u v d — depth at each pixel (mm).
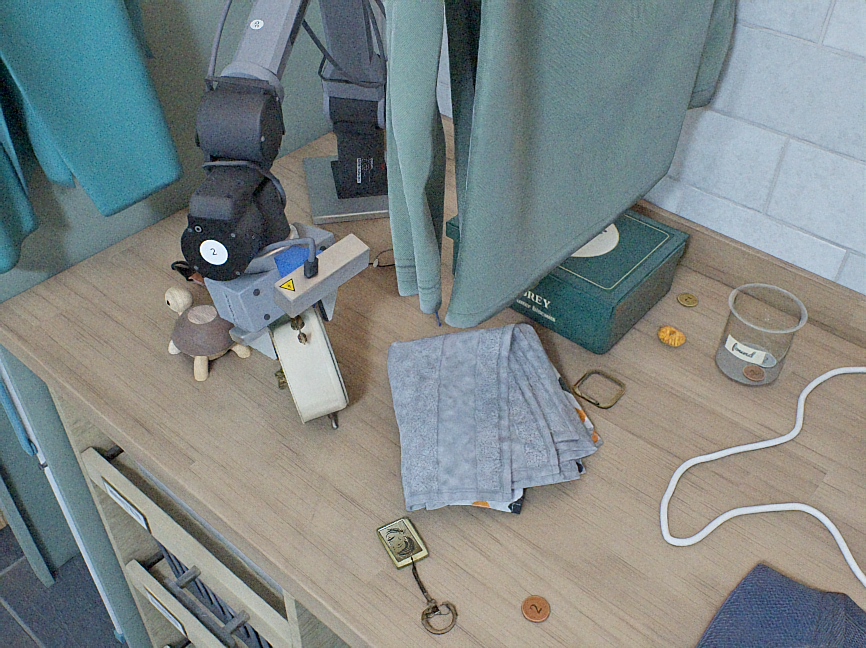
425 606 743
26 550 1688
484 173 603
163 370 949
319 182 1212
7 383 1199
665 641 723
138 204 1122
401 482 841
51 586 1773
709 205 1051
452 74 572
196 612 1048
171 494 1169
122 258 1095
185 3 1040
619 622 735
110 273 1073
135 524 1364
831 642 696
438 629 728
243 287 762
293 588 774
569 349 985
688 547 792
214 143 709
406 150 535
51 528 1735
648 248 990
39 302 1030
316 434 885
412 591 754
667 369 964
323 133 1334
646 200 1110
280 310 792
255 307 772
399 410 856
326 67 1082
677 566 777
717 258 1063
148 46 977
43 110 846
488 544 791
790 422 908
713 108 984
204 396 921
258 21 761
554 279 950
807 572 775
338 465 855
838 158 917
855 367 962
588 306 937
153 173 971
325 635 1008
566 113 706
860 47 847
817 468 863
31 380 1117
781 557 786
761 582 736
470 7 559
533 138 690
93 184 927
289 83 1231
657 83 781
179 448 868
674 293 1063
